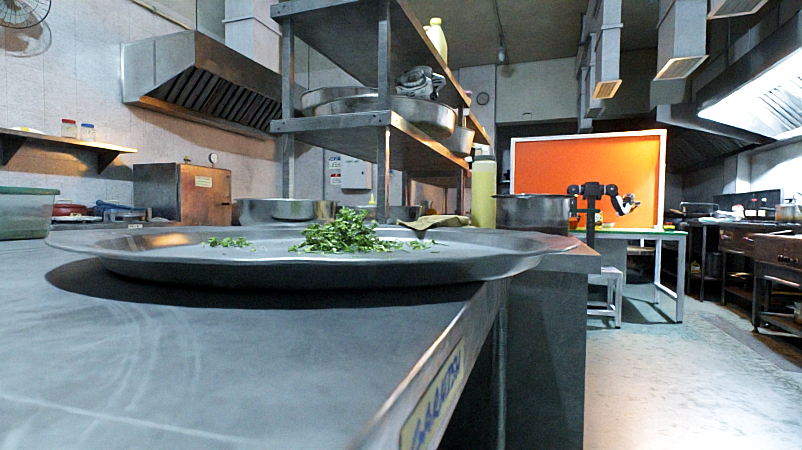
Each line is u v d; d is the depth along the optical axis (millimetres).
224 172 3458
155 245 483
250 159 4579
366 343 155
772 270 2931
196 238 558
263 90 3593
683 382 2200
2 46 2463
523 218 1335
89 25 2930
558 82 6202
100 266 353
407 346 151
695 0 3256
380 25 1118
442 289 264
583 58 5296
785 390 2114
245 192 4514
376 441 98
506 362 878
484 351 989
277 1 4209
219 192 3410
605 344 2827
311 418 98
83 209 2684
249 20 3882
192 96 3476
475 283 288
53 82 2724
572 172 4420
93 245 302
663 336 3030
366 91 1297
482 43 5683
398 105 1204
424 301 228
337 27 1281
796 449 1579
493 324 881
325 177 5092
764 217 3699
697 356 2608
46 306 207
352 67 1635
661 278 5802
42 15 2655
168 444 87
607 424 1751
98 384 116
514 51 5951
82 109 2899
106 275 306
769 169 4500
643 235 3475
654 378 2249
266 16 4049
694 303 4178
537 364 946
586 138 4358
